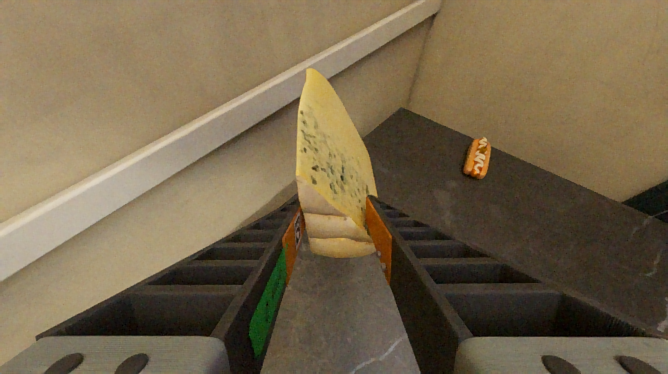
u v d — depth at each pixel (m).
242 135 0.446
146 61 0.277
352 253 0.166
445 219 0.503
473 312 0.054
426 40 0.827
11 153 0.237
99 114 0.272
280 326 0.398
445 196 0.539
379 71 0.703
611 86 0.587
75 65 0.237
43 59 0.220
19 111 0.226
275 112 0.477
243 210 0.574
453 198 0.534
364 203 0.165
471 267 0.065
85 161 0.286
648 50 0.514
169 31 0.278
